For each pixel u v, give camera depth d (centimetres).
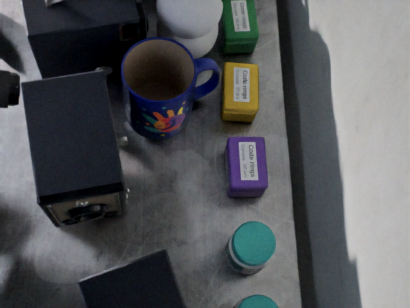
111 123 56.4
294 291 63.7
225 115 69.4
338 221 59.3
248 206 67.0
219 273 63.8
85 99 56.9
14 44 72.9
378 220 48.9
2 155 67.2
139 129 67.9
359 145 53.5
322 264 64.8
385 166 47.5
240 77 68.9
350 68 56.2
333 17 61.8
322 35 65.7
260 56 74.9
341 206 58.4
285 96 83.9
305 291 72.0
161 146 69.1
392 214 46.0
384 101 47.8
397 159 45.2
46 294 61.7
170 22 65.7
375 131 49.7
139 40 66.1
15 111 69.4
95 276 50.2
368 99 51.4
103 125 56.2
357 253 53.8
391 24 46.7
